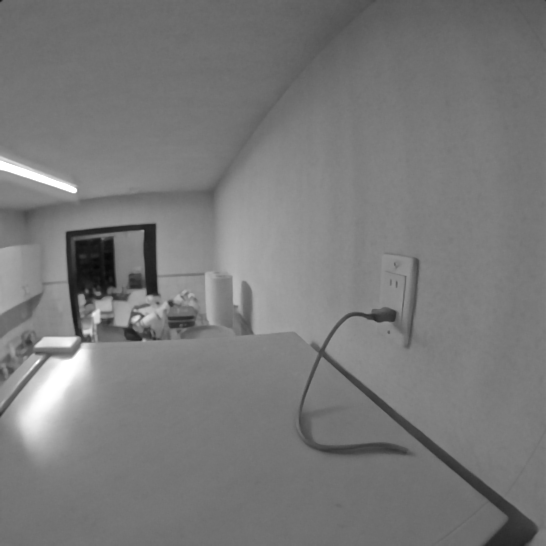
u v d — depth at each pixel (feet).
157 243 9.421
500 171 0.614
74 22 0.672
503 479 0.541
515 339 0.623
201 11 1.008
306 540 0.517
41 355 1.419
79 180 5.252
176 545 0.466
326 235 1.869
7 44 0.428
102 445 0.805
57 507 0.443
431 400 0.990
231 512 0.617
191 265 9.937
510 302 0.648
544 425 0.449
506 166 0.584
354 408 1.163
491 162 0.640
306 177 2.101
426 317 1.044
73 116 2.103
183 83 2.041
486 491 0.595
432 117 0.841
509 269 0.646
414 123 0.950
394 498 0.630
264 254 3.385
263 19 1.163
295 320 2.507
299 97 2.061
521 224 0.578
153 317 6.442
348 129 1.455
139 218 9.041
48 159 3.204
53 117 1.921
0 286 5.100
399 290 1.166
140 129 3.079
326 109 1.661
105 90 1.798
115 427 0.930
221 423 1.059
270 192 3.035
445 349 0.937
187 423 1.037
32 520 0.335
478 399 0.751
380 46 0.973
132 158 4.421
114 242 27.411
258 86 2.244
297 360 1.677
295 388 1.356
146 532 0.485
